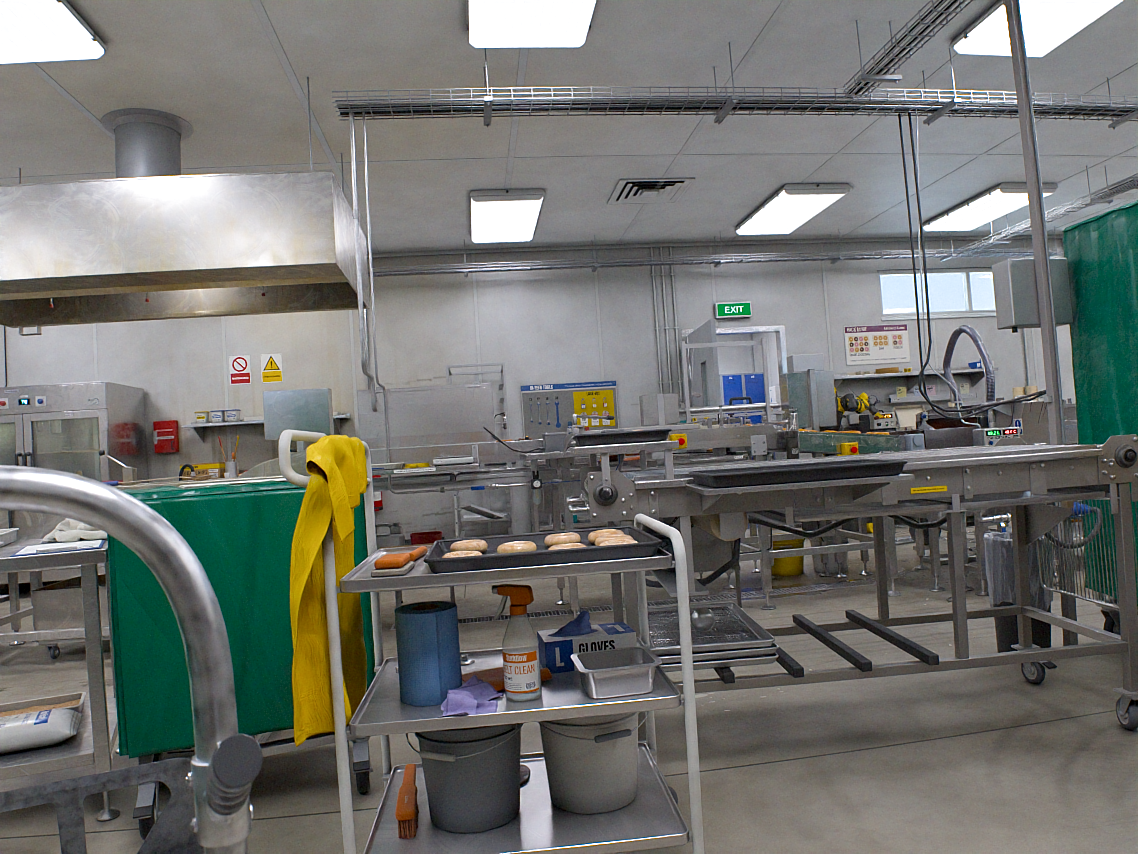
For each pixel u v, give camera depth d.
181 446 7.256
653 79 4.255
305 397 4.754
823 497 2.213
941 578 4.787
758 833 1.860
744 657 2.305
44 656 4.160
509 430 7.632
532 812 1.682
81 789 1.273
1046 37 3.775
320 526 1.447
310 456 1.418
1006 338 8.311
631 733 1.643
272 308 4.943
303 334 7.429
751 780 2.161
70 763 2.088
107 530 0.556
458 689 1.627
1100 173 6.281
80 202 3.700
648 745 2.003
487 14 3.346
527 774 1.871
